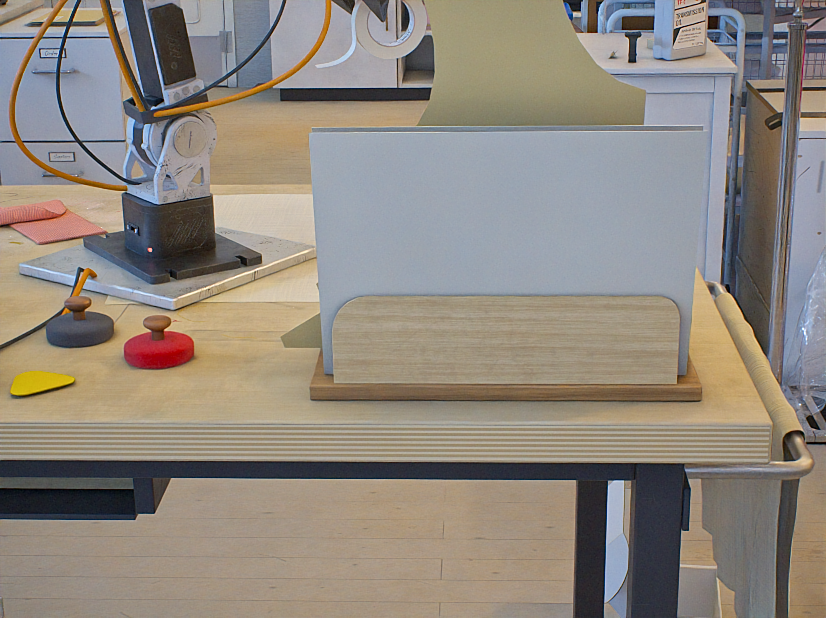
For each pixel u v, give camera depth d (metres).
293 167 6.057
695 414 1.187
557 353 1.208
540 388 1.213
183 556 2.883
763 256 3.924
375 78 7.358
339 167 1.144
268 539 2.946
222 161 6.180
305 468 1.258
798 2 3.207
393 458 1.191
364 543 2.924
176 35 1.502
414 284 1.195
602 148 1.127
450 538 2.939
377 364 1.218
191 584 2.778
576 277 1.186
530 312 1.198
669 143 1.123
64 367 1.308
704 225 3.593
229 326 1.407
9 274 1.578
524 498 3.106
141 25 1.502
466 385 1.216
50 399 1.237
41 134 4.799
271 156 6.258
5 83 4.752
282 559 2.866
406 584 2.766
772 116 3.690
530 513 3.039
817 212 3.553
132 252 1.573
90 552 2.904
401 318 1.204
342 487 3.169
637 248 1.171
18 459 1.207
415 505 3.082
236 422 1.188
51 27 4.799
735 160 4.169
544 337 1.204
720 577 1.713
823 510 3.034
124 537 2.963
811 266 3.595
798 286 3.612
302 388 1.252
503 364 1.213
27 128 4.795
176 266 1.522
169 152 1.522
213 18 7.759
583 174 1.139
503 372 1.215
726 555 1.683
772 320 3.431
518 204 1.154
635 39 3.505
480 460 1.189
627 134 1.120
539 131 1.144
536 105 1.156
